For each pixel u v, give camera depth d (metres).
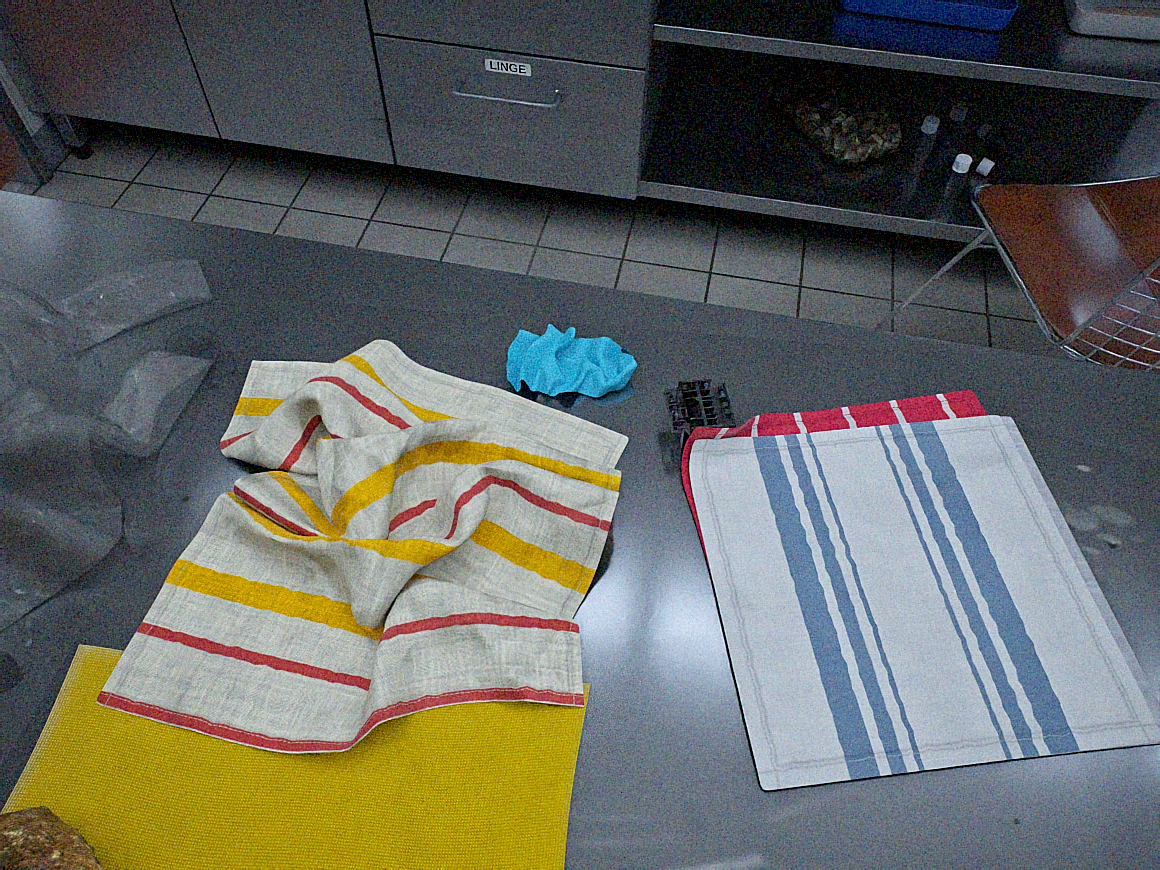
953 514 0.594
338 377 0.600
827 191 1.900
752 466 0.615
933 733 0.509
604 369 0.661
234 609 0.550
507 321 0.698
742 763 0.501
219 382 0.659
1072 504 0.605
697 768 0.499
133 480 0.607
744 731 0.511
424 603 0.528
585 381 0.654
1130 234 1.415
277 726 0.507
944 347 0.687
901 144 1.998
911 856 0.474
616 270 2.023
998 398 0.658
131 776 0.492
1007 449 0.626
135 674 0.525
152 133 2.298
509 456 0.608
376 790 0.489
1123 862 0.474
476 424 0.598
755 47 1.642
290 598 0.555
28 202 0.773
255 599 0.554
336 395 0.592
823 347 0.686
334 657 0.532
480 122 1.855
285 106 1.928
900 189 1.906
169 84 1.948
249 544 0.571
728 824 0.482
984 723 0.512
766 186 1.908
